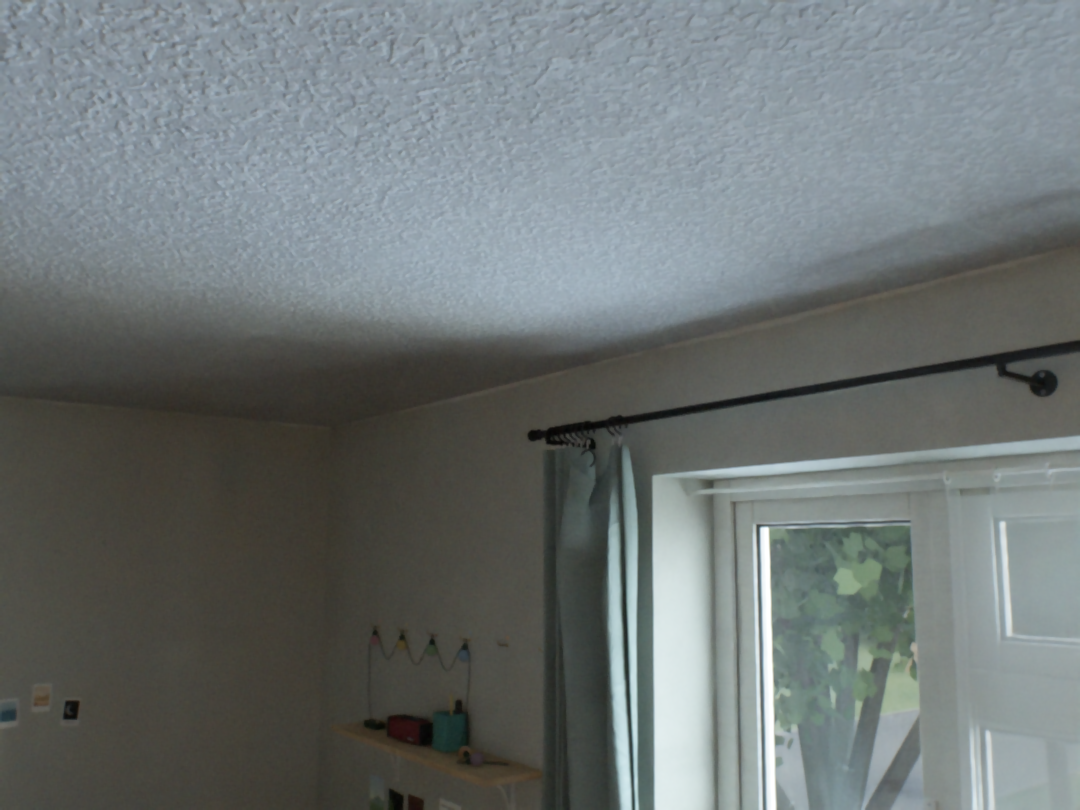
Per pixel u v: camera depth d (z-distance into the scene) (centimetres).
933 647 180.0
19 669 289.8
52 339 215.6
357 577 332.8
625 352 225.1
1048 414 145.7
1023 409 148.9
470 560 274.8
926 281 164.9
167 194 127.5
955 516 177.2
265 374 256.4
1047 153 112.0
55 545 300.3
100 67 93.8
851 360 176.1
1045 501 165.8
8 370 253.3
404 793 291.9
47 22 85.6
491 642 261.9
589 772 198.8
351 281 168.1
